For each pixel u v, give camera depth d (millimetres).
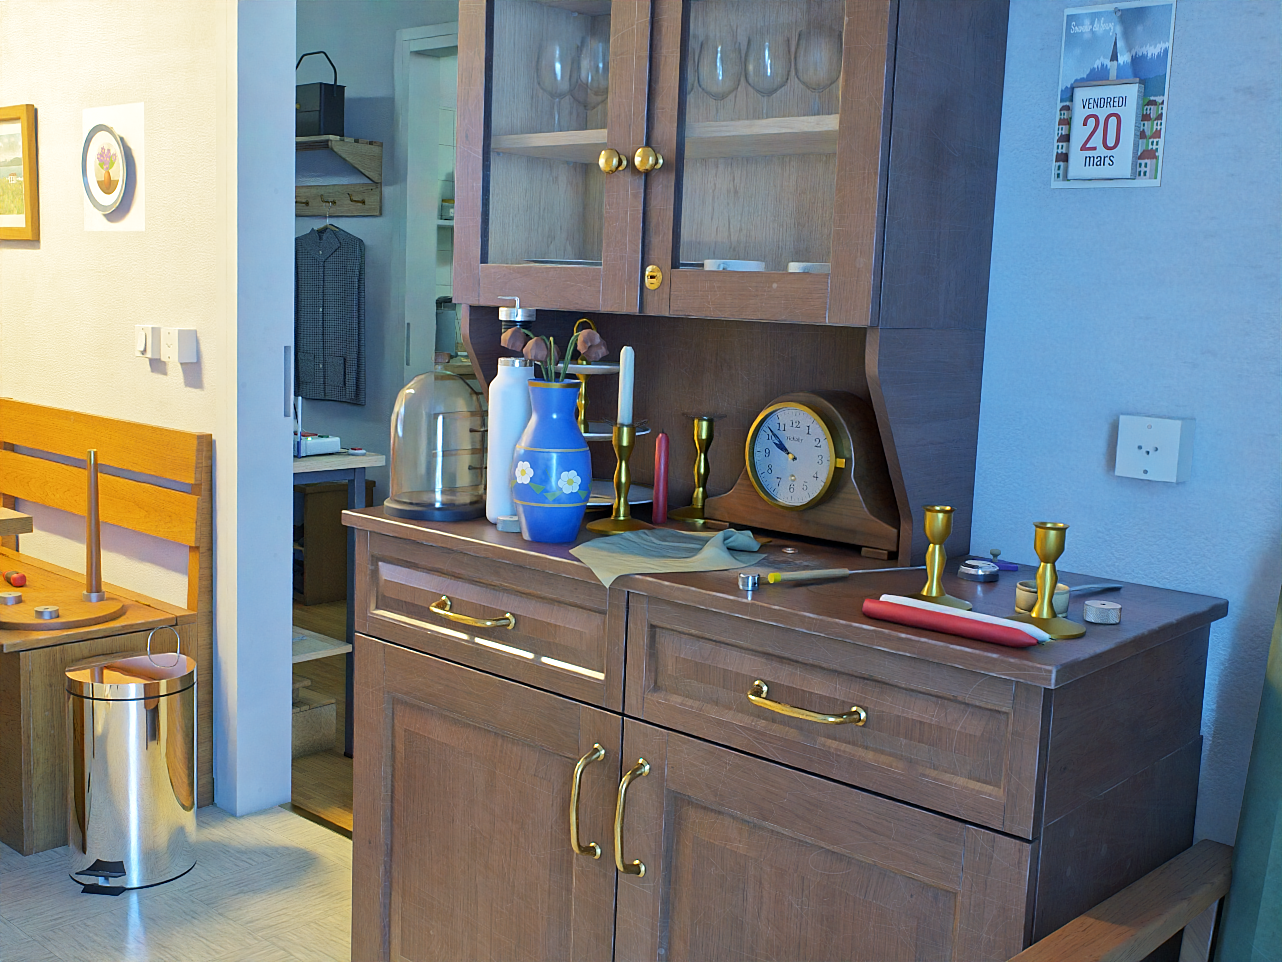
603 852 1735
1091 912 1336
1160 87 1658
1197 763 1670
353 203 5288
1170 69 1649
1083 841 1436
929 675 1405
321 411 5554
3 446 3740
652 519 2021
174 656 2896
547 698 1782
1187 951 1516
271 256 3035
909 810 1433
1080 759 1405
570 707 1755
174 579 3270
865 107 1600
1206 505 1662
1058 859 1394
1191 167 1644
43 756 2889
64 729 2917
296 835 3052
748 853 1582
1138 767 1527
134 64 3217
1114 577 1744
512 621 1810
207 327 3094
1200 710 1655
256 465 3071
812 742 1510
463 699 1893
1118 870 1519
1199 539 1670
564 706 1762
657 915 1681
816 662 1498
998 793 1367
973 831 1385
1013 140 1790
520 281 2001
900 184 1628
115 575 3459
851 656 1466
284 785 3230
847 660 1470
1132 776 1517
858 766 1471
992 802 1369
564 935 1804
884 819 1454
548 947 1819
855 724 1466
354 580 3491
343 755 3576
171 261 3173
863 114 1602
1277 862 1427
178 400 3198
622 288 1871
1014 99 1785
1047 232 1769
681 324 2154
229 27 2928
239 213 2965
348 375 5274
